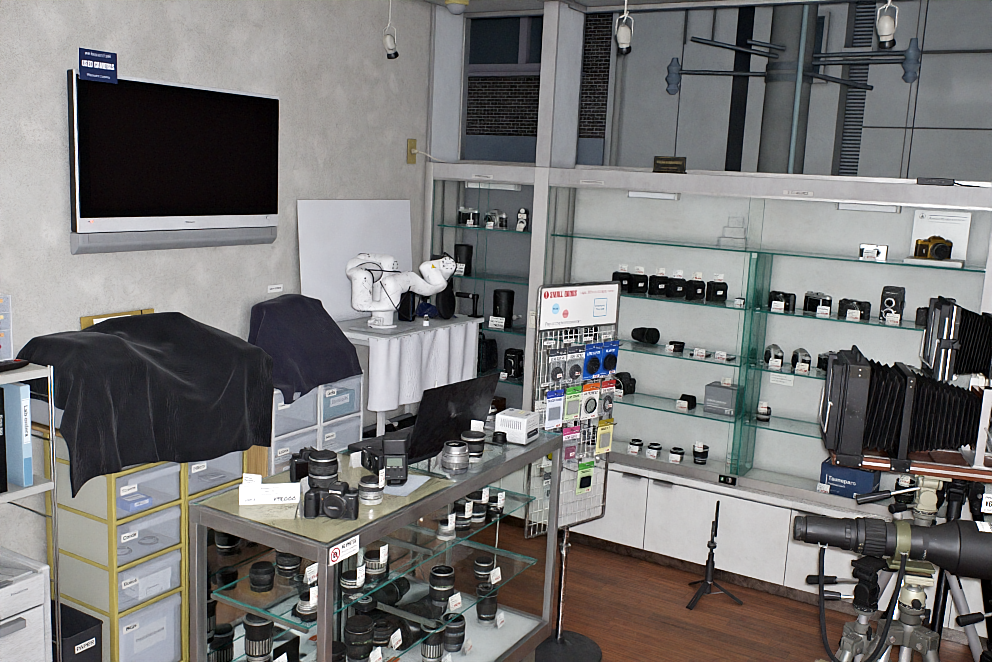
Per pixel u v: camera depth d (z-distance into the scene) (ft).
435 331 13.829
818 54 18.828
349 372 12.677
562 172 14.393
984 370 8.933
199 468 10.606
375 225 14.610
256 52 12.113
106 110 9.961
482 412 9.651
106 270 10.590
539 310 10.495
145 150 10.447
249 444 11.130
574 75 14.853
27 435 8.799
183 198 10.984
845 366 8.272
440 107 15.746
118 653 9.947
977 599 12.078
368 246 14.485
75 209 9.855
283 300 12.618
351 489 7.518
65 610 10.168
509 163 15.882
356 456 8.865
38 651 9.053
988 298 11.641
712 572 13.231
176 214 10.928
